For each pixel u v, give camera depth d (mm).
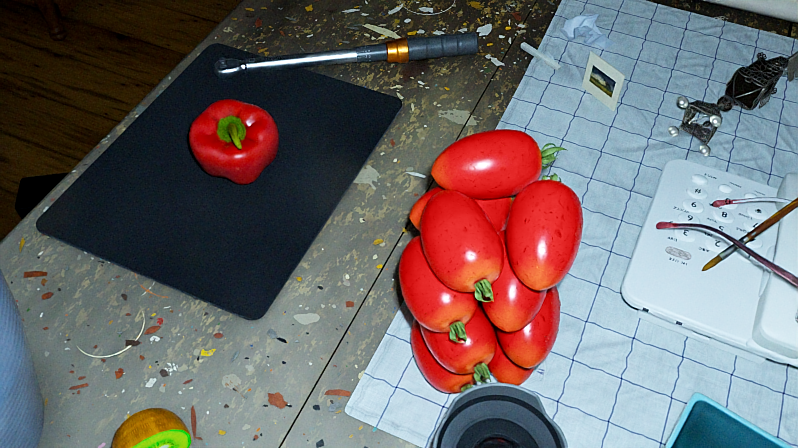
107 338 629
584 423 578
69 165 1797
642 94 824
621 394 595
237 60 837
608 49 874
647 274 622
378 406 588
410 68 853
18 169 1789
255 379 605
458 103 816
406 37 890
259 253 680
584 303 650
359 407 588
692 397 496
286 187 732
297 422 581
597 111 806
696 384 600
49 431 576
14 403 492
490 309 506
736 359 615
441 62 860
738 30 899
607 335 629
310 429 577
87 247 685
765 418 581
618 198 726
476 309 536
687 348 621
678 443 535
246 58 859
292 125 788
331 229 704
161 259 676
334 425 579
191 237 692
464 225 465
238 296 651
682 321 597
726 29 900
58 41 2106
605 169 752
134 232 696
